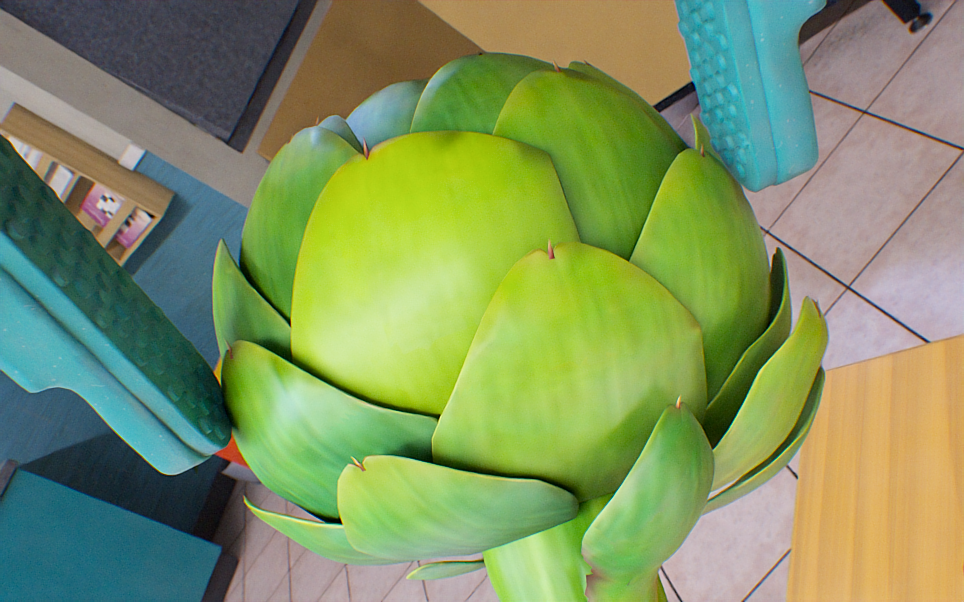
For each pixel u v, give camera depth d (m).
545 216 0.132
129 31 2.597
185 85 2.629
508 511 0.137
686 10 0.134
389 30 3.077
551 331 0.126
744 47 0.124
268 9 2.851
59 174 2.630
